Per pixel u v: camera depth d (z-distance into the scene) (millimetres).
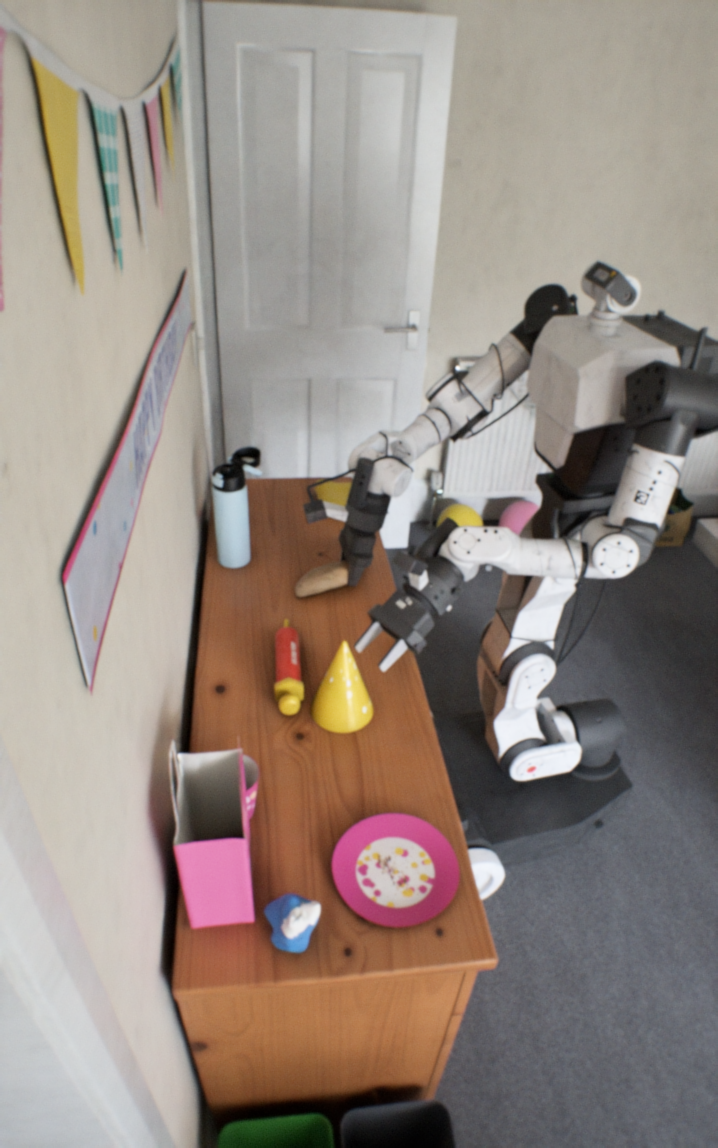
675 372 1095
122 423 803
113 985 634
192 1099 1078
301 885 969
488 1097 1458
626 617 2889
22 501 460
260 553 1636
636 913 1828
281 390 2726
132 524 828
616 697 2503
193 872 838
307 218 2385
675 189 2690
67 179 547
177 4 1362
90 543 616
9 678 425
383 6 2236
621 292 1183
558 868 1935
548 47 2359
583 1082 1485
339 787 1110
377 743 1188
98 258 692
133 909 746
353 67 2136
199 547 1684
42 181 507
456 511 3132
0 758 361
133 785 788
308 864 996
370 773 1136
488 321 2920
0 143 397
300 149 2251
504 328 2946
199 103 2166
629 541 1186
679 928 1794
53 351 537
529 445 3188
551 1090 1471
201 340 1655
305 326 2599
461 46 2331
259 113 2174
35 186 490
